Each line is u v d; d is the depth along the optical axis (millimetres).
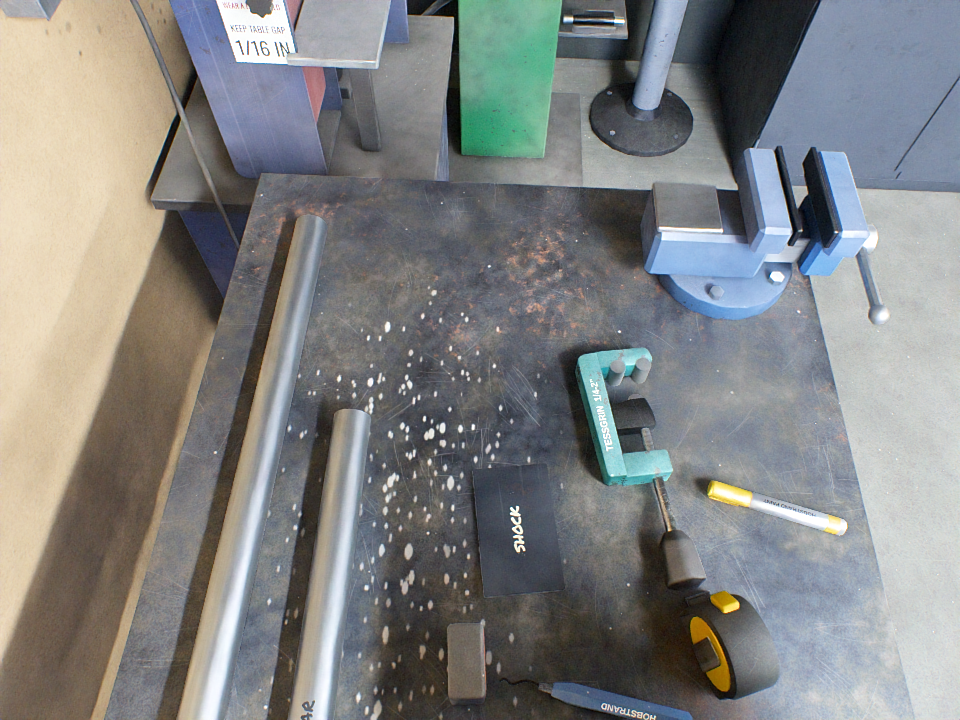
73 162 994
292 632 635
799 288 840
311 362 780
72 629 1045
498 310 818
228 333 798
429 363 781
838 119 1919
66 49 966
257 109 1033
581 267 852
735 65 2217
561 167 2166
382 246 865
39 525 956
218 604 610
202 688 577
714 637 571
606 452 698
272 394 717
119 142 1111
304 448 727
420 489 706
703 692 614
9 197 868
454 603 650
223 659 592
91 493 1079
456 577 662
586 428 743
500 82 1950
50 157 943
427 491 705
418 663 623
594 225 887
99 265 1071
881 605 654
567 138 2232
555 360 785
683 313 820
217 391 760
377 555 672
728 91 2275
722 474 718
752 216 736
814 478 717
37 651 965
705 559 674
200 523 685
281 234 873
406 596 653
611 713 595
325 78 1176
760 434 742
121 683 612
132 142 1150
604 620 644
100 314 1080
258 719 599
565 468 719
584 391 740
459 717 602
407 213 893
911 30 1687
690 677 620
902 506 1644
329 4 1004
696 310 817
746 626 568
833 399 764
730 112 2245
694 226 753
